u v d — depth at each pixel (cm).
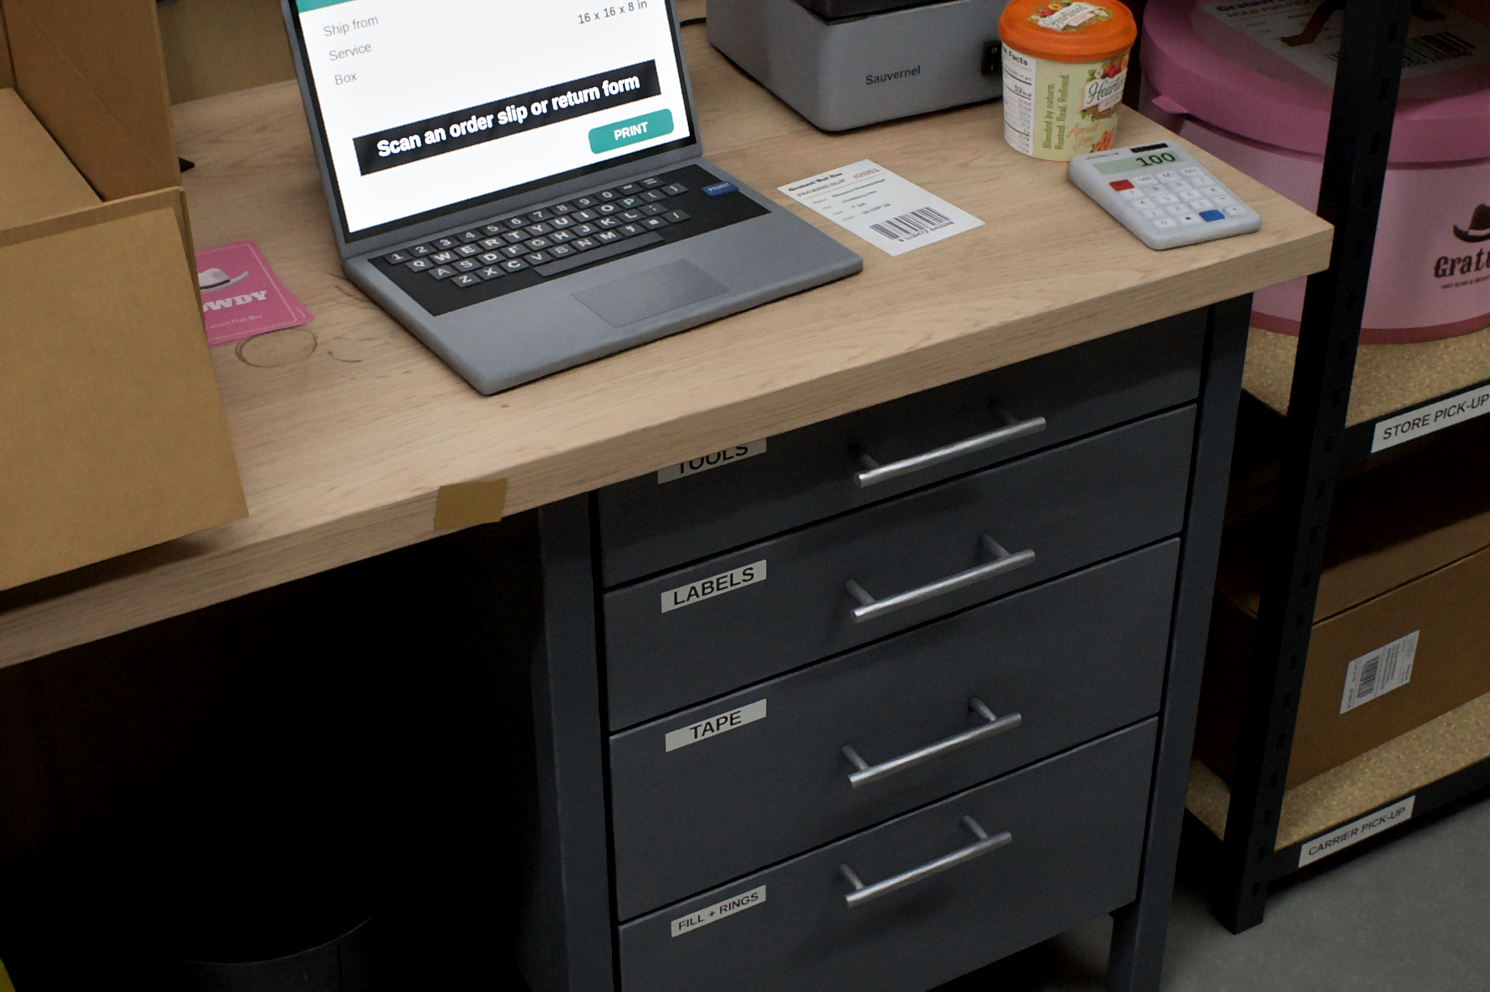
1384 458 257.4
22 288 131.7
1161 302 174.1
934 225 179.8
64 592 138.5
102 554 136.4
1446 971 235.5
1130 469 189.7
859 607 176.0
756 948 195.5
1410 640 243.7
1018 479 183.4
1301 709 238.4
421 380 159.8
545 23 177.3
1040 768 203.1
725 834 186.4
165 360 136.4
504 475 150.6
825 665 182.6
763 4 197.0
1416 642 244.5
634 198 180.1
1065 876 213.1
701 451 158.2
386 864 211.3
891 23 189.9
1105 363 181.9
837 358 162.3
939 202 183.2
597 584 168.7
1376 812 242.7
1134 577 196.8
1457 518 247.5
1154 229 176.5
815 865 194.1
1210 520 197.9
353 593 236.4
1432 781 246.0
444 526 150.1
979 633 190.1
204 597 143.4
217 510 139.4
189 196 184.8
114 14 137.3
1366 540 244.0
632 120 183.0
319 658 232.3
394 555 213.2
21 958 237.4
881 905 201.3
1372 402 211.5
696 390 158.5
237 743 238.3
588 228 175.6
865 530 177.5
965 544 184.0
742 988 197.2
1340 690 240.8
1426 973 235.3
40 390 133.1
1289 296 219.8
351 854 214.2
